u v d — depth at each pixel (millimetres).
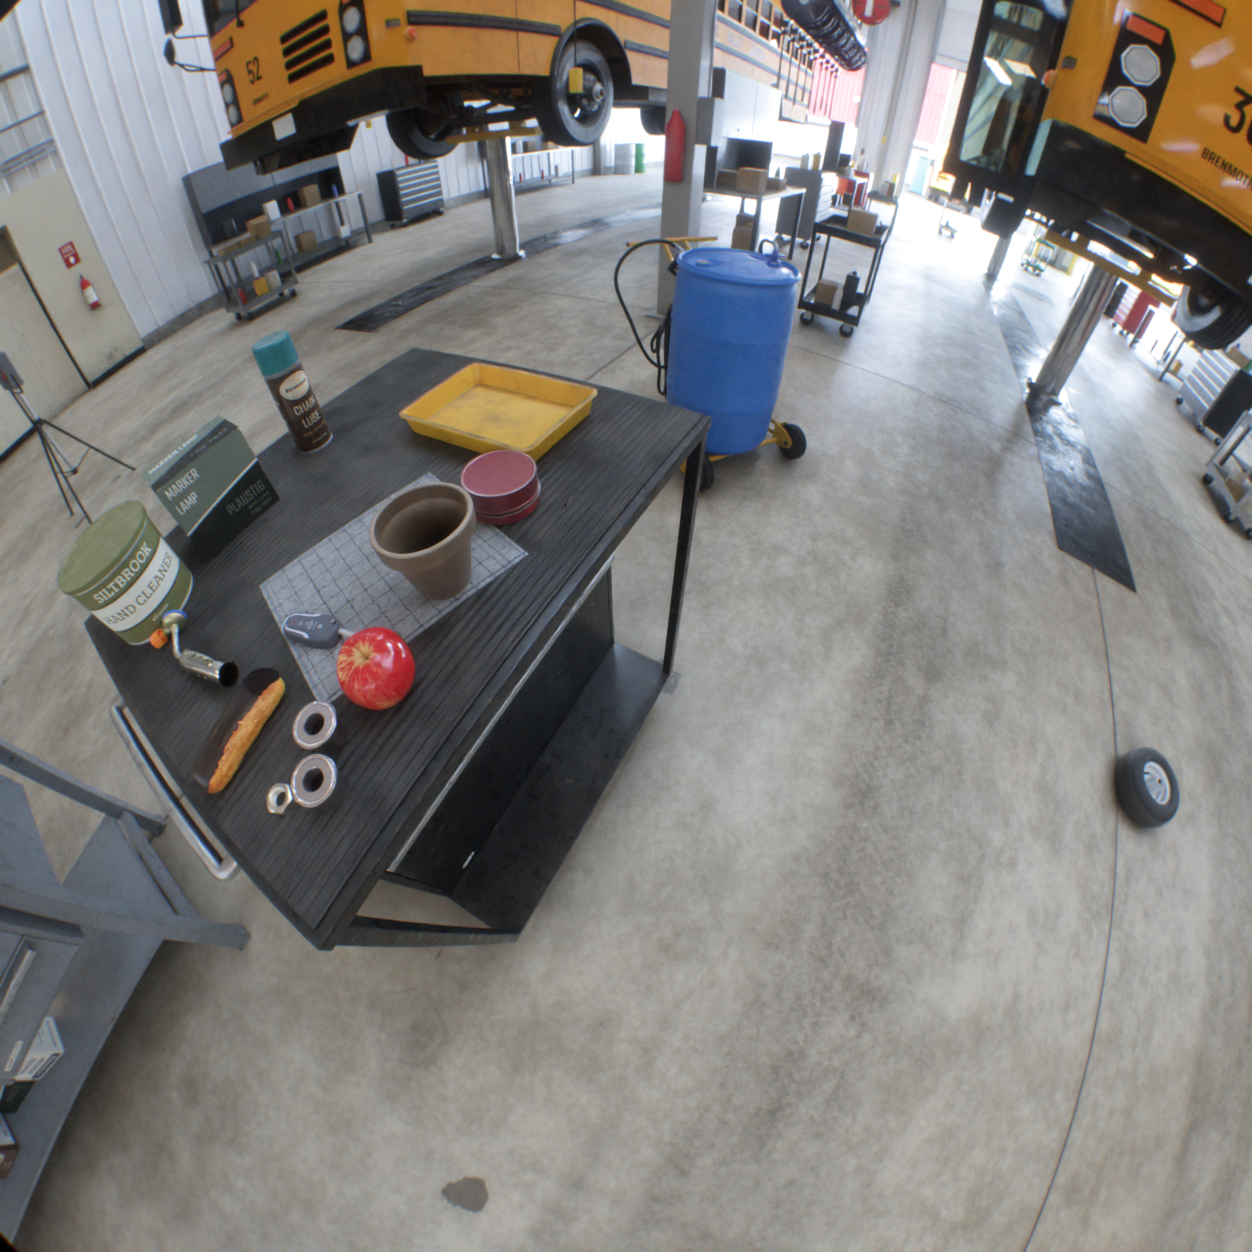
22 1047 322
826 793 1385
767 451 2349
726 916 1185
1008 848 1256
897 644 1703
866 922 1162
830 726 1513
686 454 717
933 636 1728
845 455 2376
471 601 529
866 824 1327
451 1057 934
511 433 712
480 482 569
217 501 538
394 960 1066
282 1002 944
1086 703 1557
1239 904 984
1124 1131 645
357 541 578
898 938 1129
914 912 1169
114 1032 738
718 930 1163
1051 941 1068
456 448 695
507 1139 821
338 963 1038
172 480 462
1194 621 1850
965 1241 570
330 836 374
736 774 1420
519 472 583
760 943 1141
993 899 1168
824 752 1462
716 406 1935
